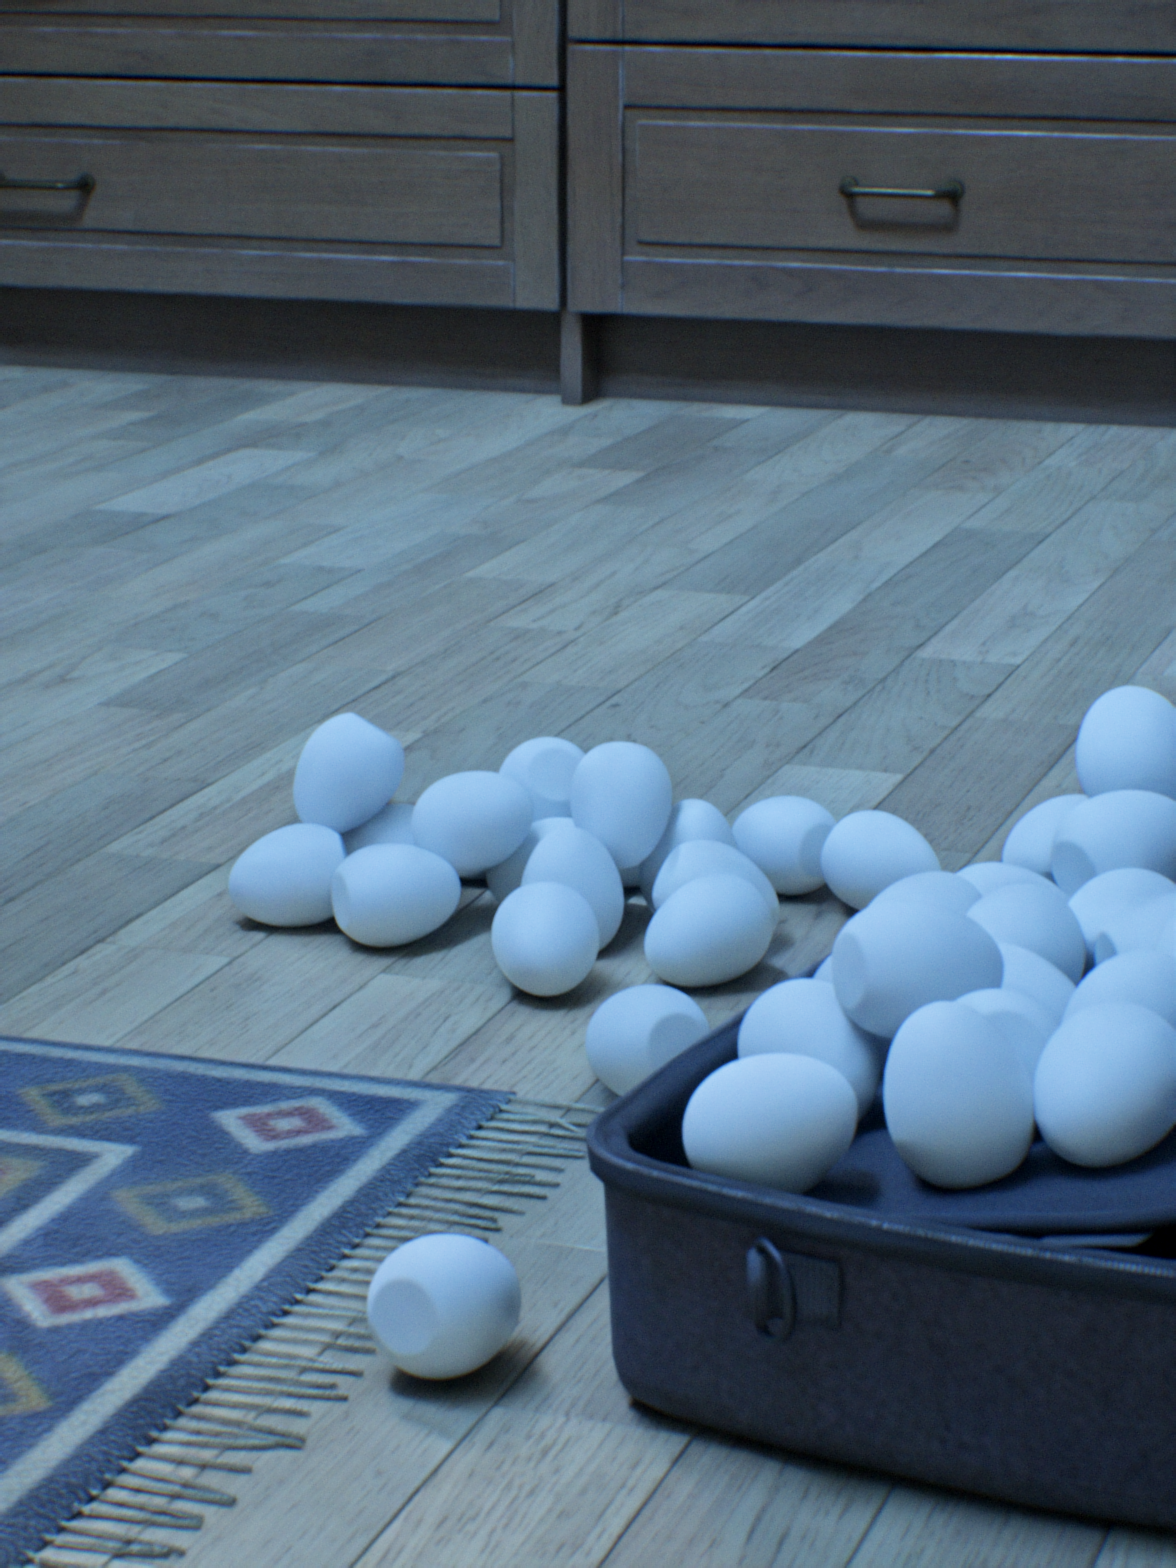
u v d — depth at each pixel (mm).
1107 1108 1153
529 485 2862
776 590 2482
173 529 2689
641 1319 1197
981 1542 1127
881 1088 1307
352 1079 1519
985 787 1987
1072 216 3035
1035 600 2451
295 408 3223
